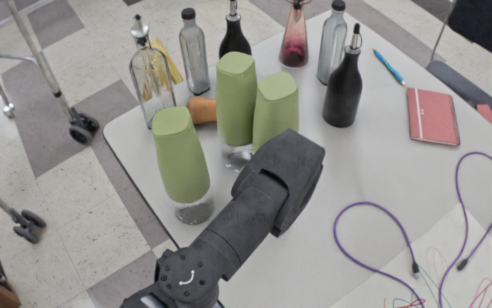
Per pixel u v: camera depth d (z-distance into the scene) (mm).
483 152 861
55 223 1574
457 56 2157
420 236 749
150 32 2248
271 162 535
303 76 986
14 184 1678
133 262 1491
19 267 1456
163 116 579
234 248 482
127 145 872
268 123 634
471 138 884
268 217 508
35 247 1509
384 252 734
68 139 1819
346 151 862
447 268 710
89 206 1622
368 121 908
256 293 694
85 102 1950
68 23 2348
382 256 729
